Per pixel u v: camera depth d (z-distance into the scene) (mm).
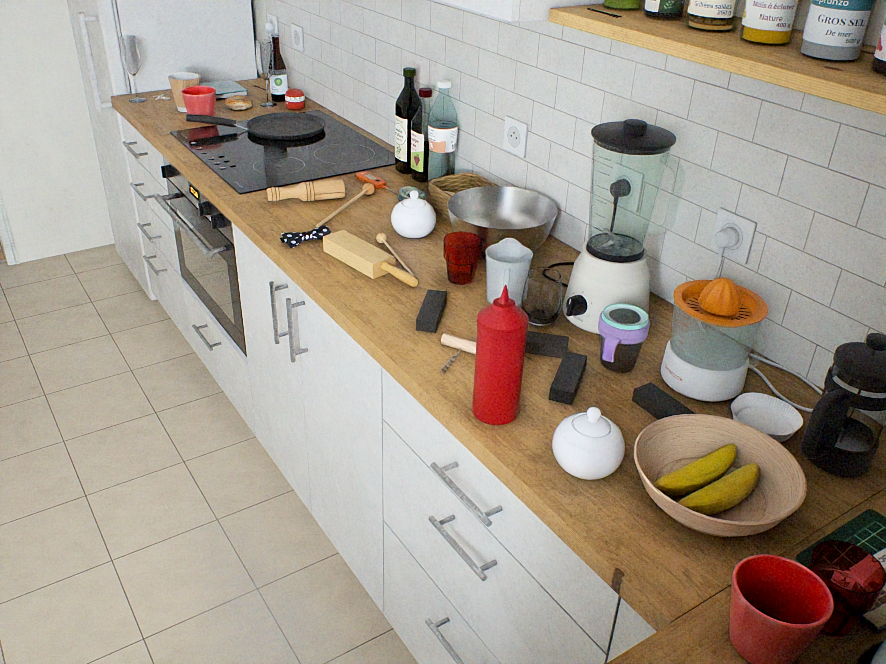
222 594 2128
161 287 3112
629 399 1393
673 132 1564
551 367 1471
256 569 2204
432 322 1551
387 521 1771
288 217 2010
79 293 3475
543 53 1813
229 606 2096
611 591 1126
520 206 1933
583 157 1795
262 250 1923
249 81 3091
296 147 2444
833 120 1287
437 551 1589
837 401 1156
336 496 2018
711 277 1581
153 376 2965
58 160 3592
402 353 1497
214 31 2996
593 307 1543
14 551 2233
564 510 1157
